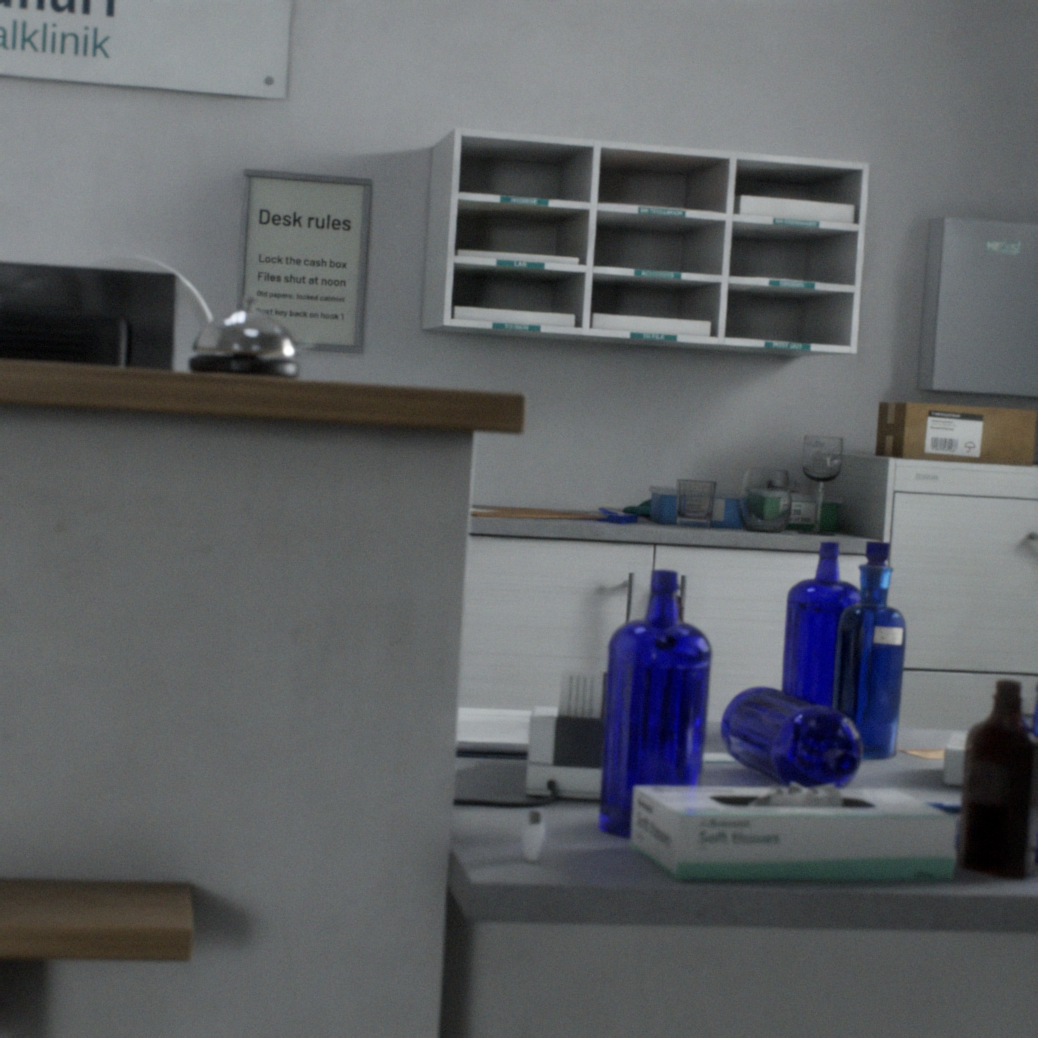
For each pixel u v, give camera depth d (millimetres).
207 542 1600
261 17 3796
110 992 1610
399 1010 1649
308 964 1634
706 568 3561
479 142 3657
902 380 4077
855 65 4020
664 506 3655
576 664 3533
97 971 1607
